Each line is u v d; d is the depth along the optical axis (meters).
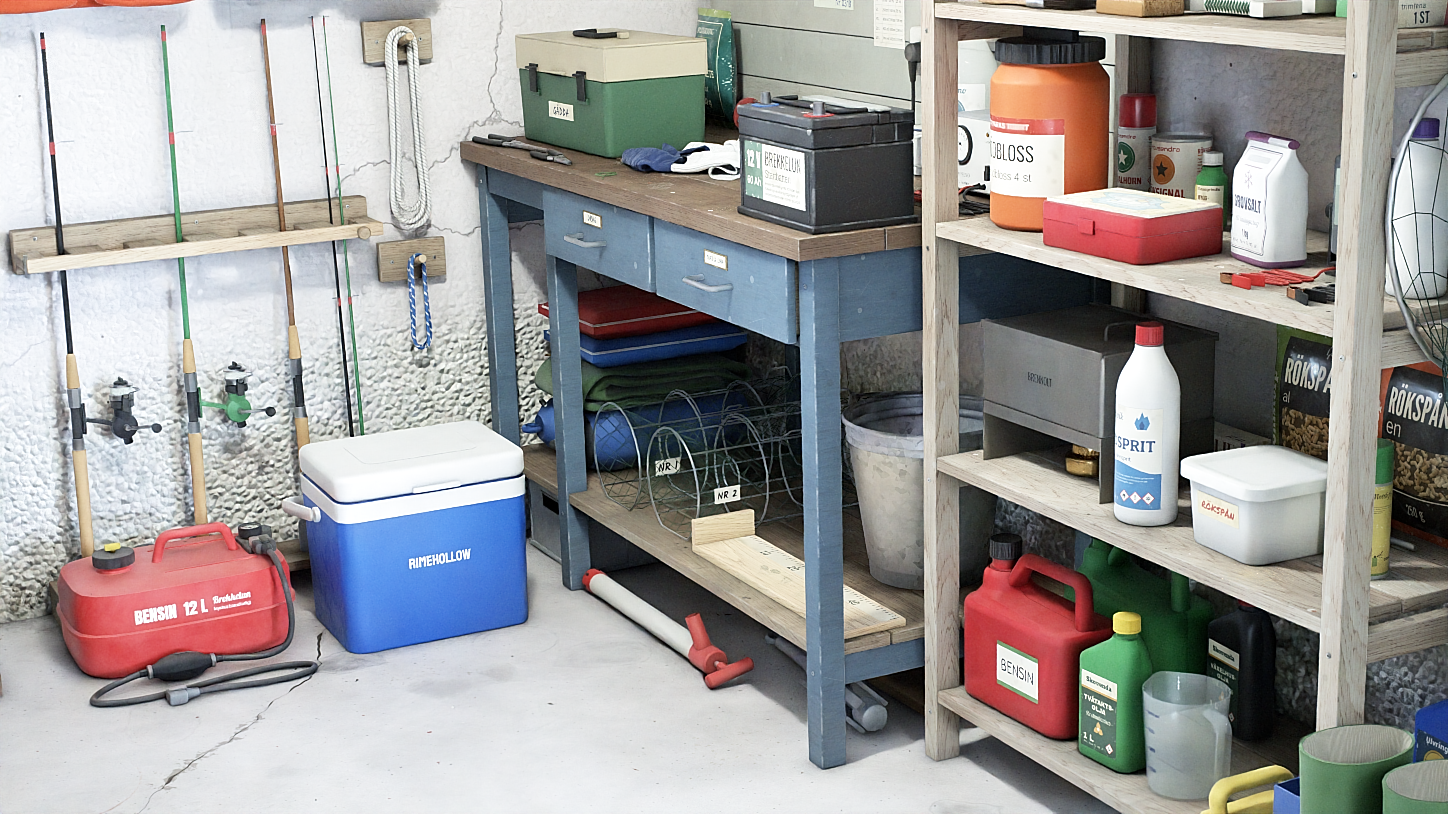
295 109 4.159
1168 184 3.076
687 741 3.459
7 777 3.400
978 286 3.290
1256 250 2.730
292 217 4.153
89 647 3.778
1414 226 2.495
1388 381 2.780
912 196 3.189
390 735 3.519
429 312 4.323
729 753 3.409
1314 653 3.132
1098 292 3.388
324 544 3.927
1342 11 2.602
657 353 4.235
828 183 3.120
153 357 4.134
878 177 3.156
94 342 4.076
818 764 3.341
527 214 4.356
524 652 3.871
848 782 3.288
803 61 4.180
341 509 3.807
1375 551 2.626
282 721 3.589
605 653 3.855
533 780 3.329
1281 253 2.714
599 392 4.219
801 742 3.443
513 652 3.873
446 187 4.336
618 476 4.245
